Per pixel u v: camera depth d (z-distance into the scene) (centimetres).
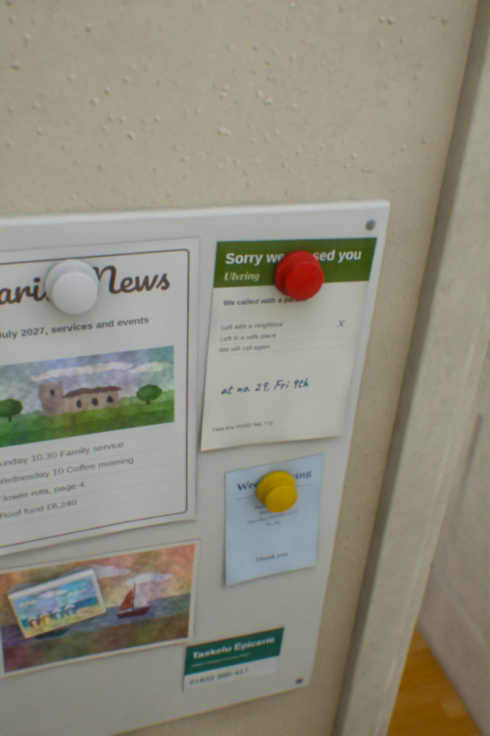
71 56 37.7
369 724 74.8
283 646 65.3
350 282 48.4
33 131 38.9
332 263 47.2
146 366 46.7
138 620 57.8
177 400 48.7
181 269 44.1
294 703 72.2
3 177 39.5
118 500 51.1
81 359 45.0
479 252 49.6
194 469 51.8
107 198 41.9
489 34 42.3
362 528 62.5
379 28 41.9
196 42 39.2
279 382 50.5
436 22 42.7
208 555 56.8
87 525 51.3
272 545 58.3
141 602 57.0
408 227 49.1
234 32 39.6
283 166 44.2
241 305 46.7
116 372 46.2
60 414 46.5
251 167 43.6
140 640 58.8
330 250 46.7
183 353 47.1
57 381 45.3
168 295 44.7
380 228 47.1
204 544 56.1
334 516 59.0
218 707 66.7
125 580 55.3
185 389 48.4
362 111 44.0
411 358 54.1
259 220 44.2
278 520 57.2
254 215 43.9
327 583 64.7
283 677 67.6
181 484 52.1
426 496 60.2
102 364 45.6
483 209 48.0
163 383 47.7
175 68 39.5
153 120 40.5
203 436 50.6
